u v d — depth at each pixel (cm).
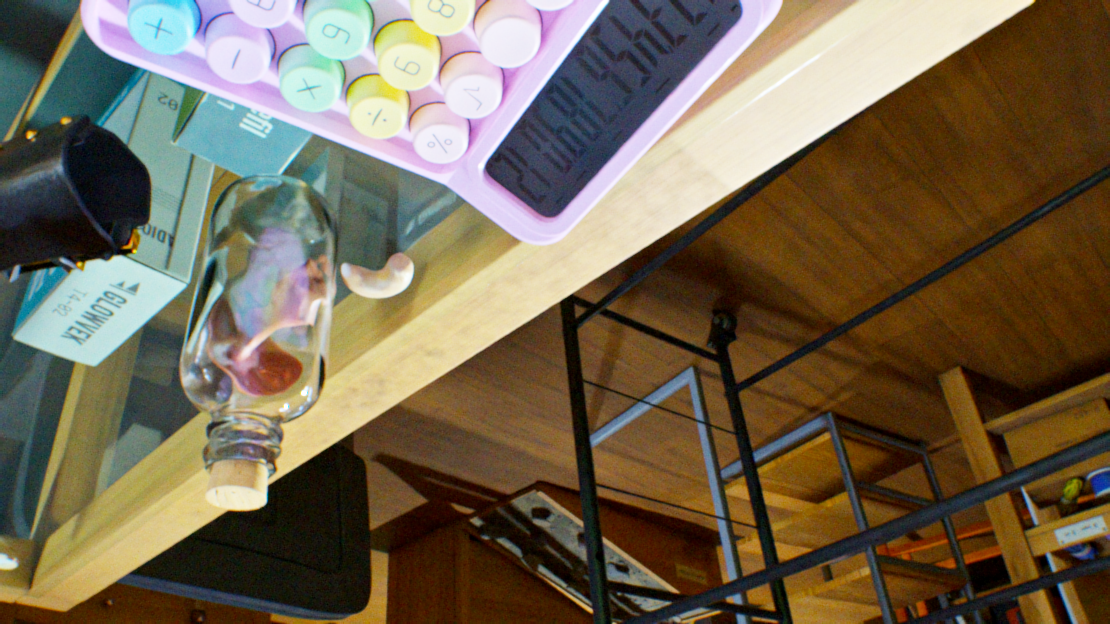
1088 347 220.3
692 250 175.0
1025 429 211.1
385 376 36.0
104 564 53.5
